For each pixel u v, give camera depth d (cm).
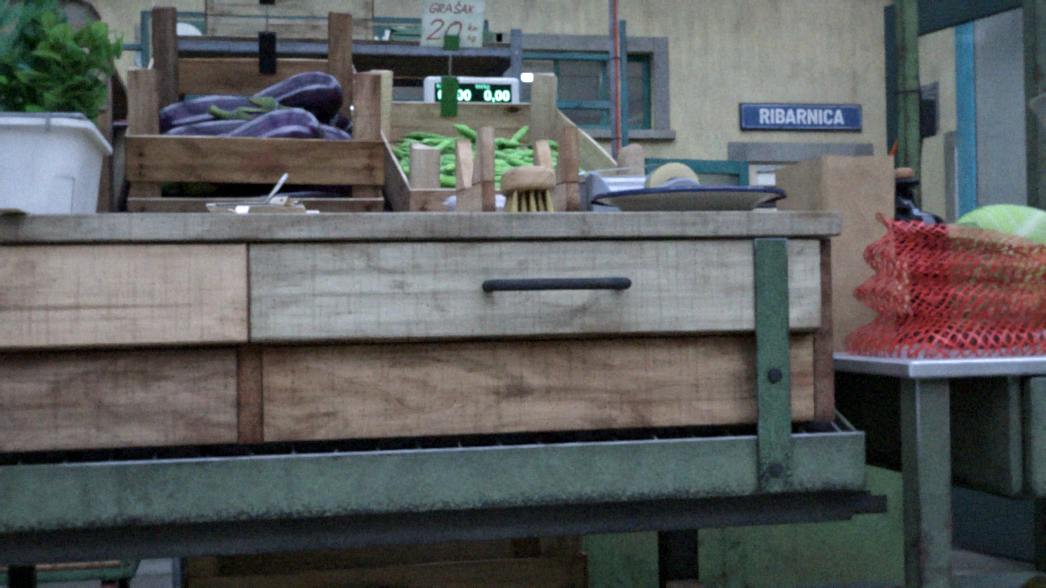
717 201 116.4
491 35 401.1
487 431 109.6
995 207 168.3
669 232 110.6
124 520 101.9
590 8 1085.3
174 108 170.8
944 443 112.6
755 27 1114.7
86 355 103.1
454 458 107.3
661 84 1094.4
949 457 112.7
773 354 112.6
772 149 1115.1
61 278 101.1
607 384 111.7
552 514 111.6
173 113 170.2
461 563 164.7
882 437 136.9
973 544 472.4
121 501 101.9
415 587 163.4
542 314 108.8
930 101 239.9
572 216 108.9
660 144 1096.1
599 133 1079.3
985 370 112.2
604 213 109.5
